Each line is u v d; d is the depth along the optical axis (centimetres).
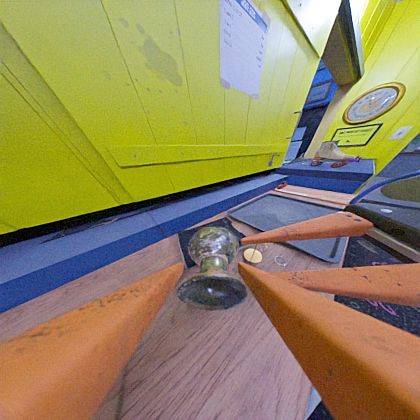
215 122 39.0
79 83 19.8
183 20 23.4
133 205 49.4
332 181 72.4
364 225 9.8
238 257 30.7
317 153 84.5
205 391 13.7
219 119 39.3
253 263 28.8
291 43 41.6
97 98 21.8
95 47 19.1
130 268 29.2
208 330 18.3
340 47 67.8
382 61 91.8
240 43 31.6
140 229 32.7
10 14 14.5
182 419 12.3
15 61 17.0
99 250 27.6
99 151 25.5
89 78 20.2
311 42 46.2
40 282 23.4
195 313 20.4
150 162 32.3
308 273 7.7
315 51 50.6
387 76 93.4
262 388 13.7
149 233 34.2
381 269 6.9
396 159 314.8
